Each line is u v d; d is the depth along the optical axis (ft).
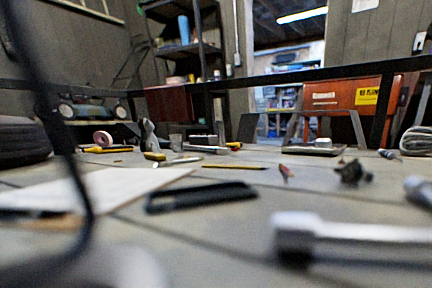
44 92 0.325
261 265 0.591
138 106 12.197
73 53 9.566
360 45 7.123
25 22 0.300
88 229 0.406
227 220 0.858
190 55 9.882
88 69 10.078
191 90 3.497
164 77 11.249
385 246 0.571
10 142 1.791
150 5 8.658
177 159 2.075
